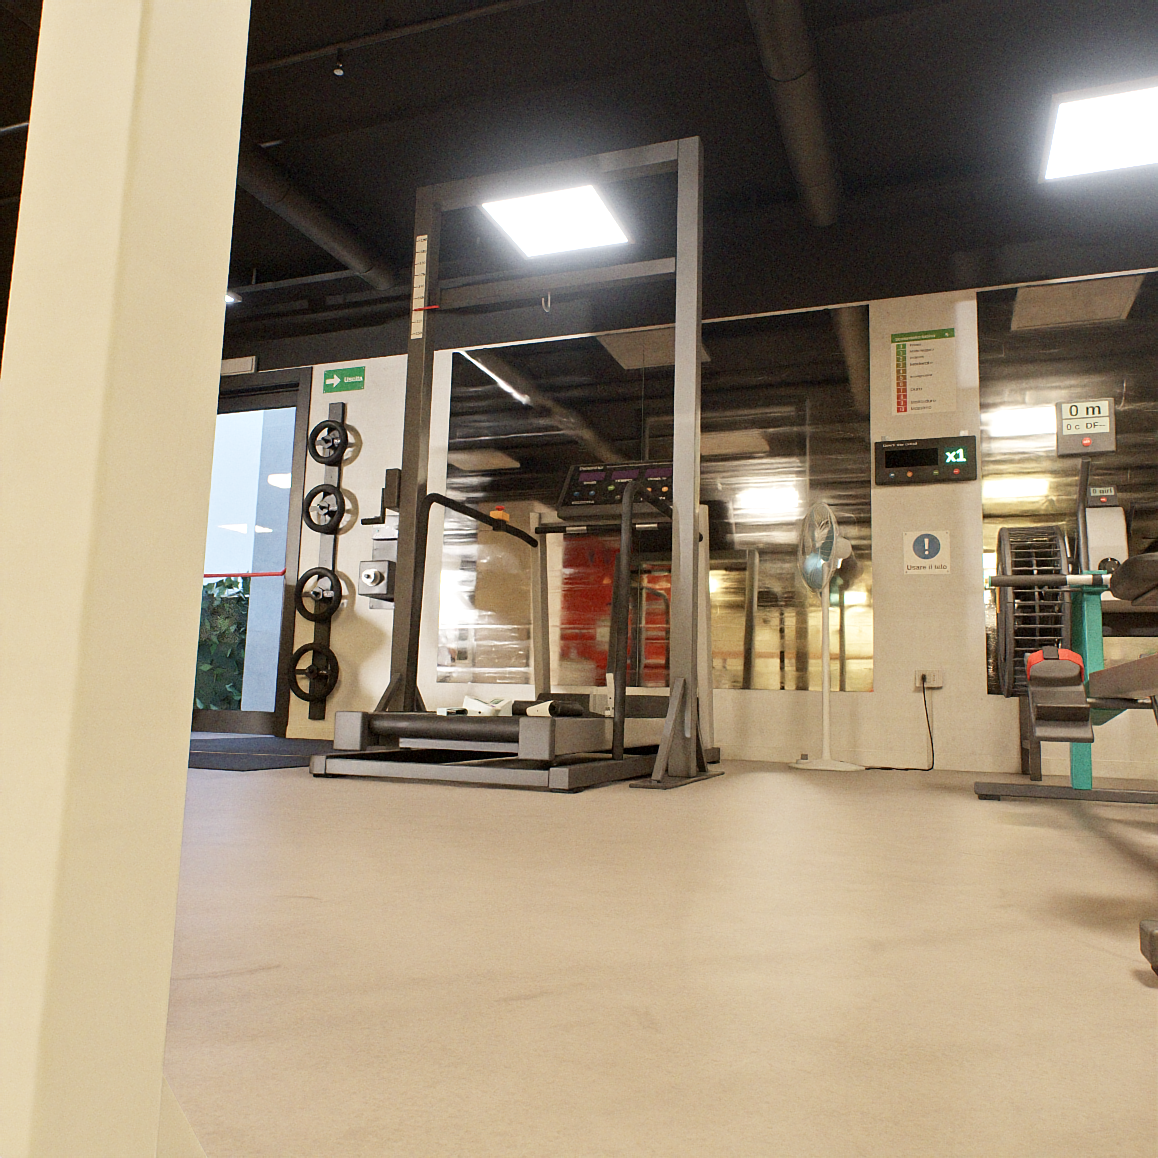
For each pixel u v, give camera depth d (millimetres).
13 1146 327
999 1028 759
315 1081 614
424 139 4406
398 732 2936
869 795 2907
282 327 6169
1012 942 1052
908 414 4716
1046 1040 734
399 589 3756
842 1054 691
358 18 3636
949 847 1803
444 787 2751
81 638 349
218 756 3762
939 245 4774
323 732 5635
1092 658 2510
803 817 2244
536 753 2725
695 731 3333
